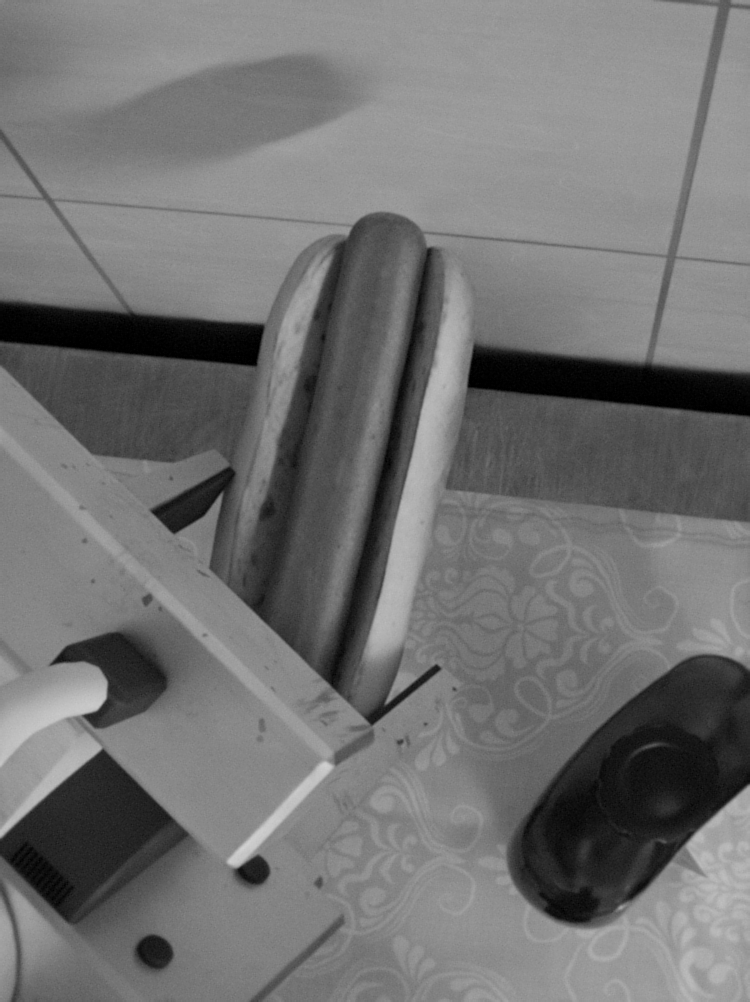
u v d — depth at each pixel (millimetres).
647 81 513
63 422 792
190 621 306
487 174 600
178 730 307
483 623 765
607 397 864
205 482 475
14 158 636
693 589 762
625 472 773
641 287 696
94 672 287
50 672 274
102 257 740
